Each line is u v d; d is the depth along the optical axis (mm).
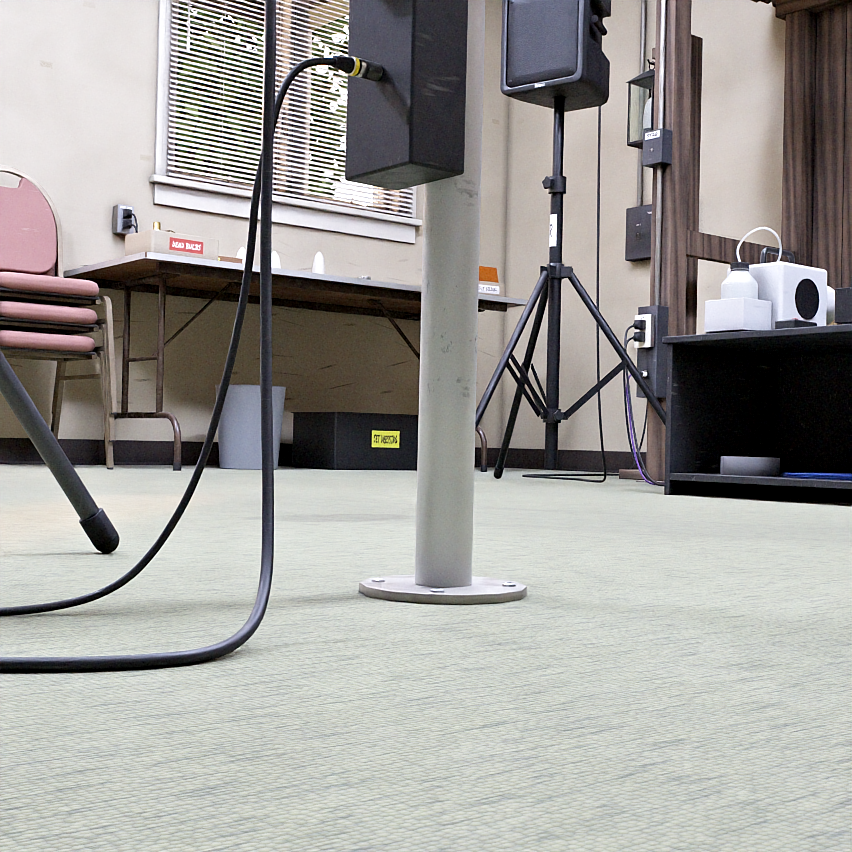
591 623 854
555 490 3303
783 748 509
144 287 4880
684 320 4261
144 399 4983
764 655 738
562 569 1218
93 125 4836
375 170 957
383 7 954
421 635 783
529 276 6097
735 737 527
